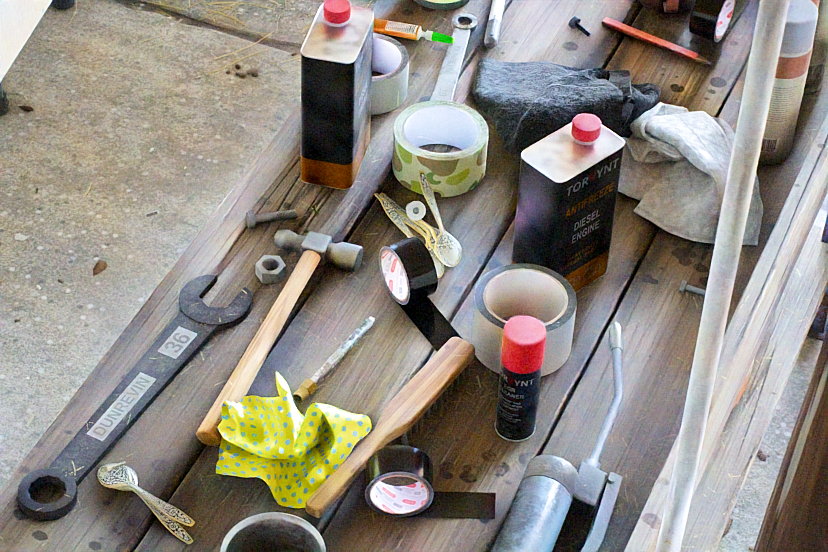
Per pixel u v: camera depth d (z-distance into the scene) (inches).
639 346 91.64
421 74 105.30
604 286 94.39
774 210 98.60
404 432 86.08
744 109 53.34
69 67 159.55
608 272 95.08
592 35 108.24
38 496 84.19
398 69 102.12
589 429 87.92
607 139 90.16
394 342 91.33
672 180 98.47
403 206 97.93
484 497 84.91
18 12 151.62
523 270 90.86
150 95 157.39
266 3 166.46
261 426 85.42
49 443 86.30
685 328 92.56
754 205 96.53
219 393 88.70
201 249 95.24
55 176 150.21
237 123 155.31
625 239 96.76
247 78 159.31
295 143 100.99
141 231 146.24
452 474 85.84
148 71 159.52
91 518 83.45
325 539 83.10
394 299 93.31
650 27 108.91
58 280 142.18
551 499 82.25
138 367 89.11
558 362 90.06
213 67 160.16
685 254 96.12
